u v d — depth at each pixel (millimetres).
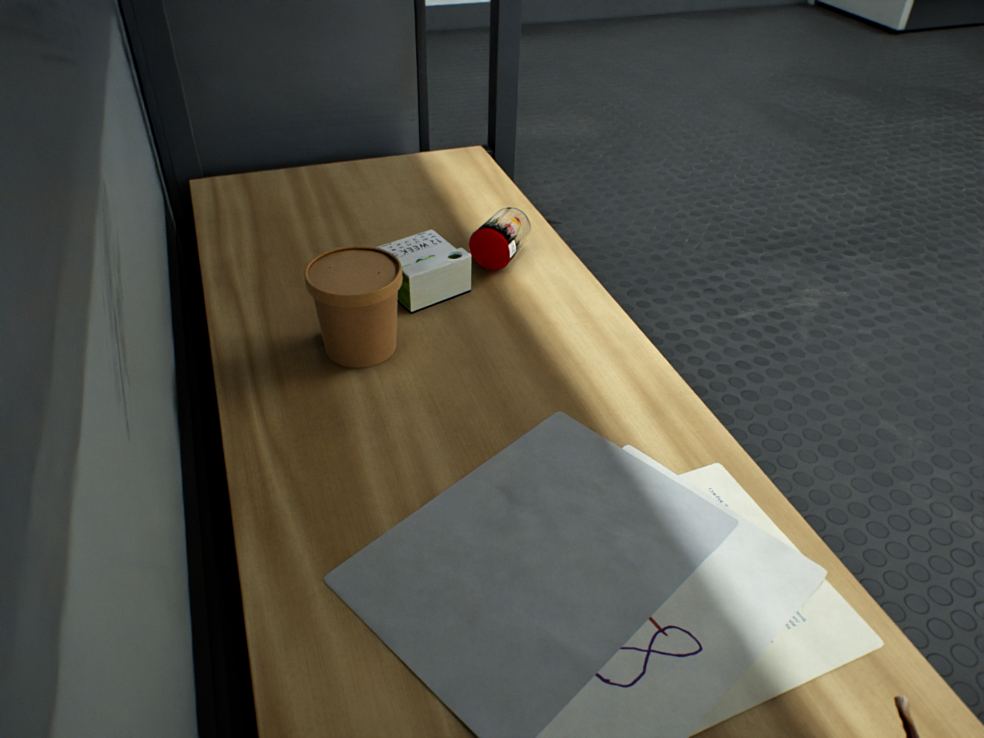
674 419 789
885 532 938
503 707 544
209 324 899
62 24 607
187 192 1223
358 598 612
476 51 2418
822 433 1074
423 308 933
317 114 1319
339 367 842
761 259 1447
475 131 1905
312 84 1287
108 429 467
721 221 1563
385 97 1341
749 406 1115
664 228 1534
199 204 1134
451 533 665
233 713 743
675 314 1296
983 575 892
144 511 528
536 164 1760
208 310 922
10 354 314
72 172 522
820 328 1274
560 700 549
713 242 1494
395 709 543
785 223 1562
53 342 383
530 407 798
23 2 481
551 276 1001
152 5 1057
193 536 750
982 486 1002
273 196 1160
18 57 436
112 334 544
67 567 331
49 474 333
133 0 1046
